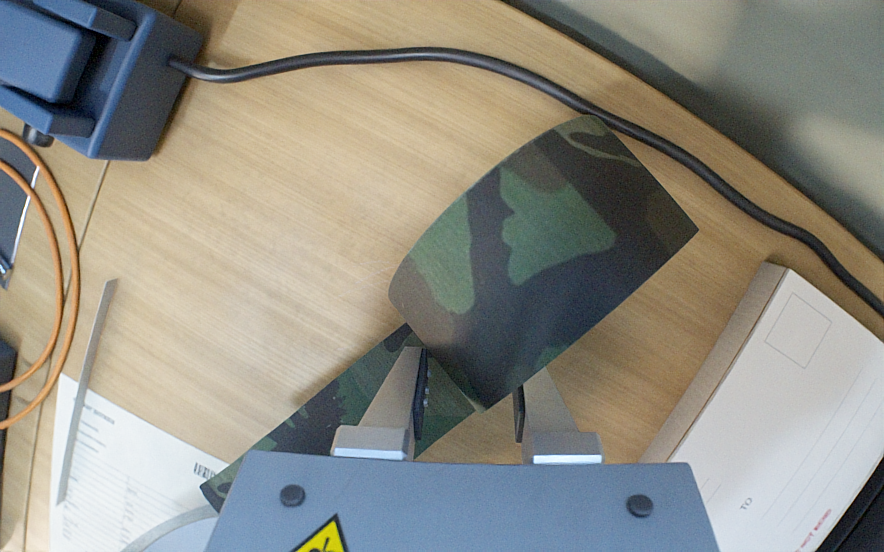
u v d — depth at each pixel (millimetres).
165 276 295
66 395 315
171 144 280
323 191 281
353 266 288
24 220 293
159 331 302
